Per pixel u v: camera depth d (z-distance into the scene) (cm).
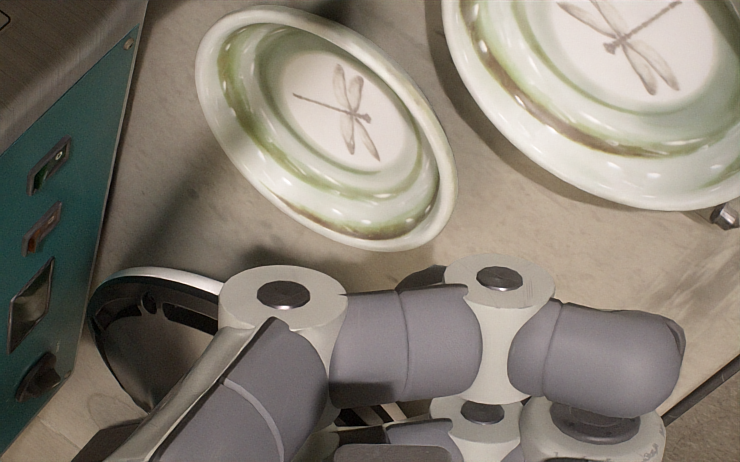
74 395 75.9
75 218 49.9
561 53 34.4
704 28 31.2
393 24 38.6
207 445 19.1
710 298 39.4
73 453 83.8
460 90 39.1
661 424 25.0
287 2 40.6
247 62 41.8
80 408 76.9
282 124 43.4
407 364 23.1
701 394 43.1
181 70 46.3
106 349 55.8
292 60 40.9
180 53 45.6
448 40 34.3
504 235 42.8
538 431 24.5
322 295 23.1
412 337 23.1
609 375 23.0
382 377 23.0
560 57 34.6
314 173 44.1
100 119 44.9
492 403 24.3
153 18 45.0
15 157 39.5
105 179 50.2
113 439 72.2
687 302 40.1
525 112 35.5
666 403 44.4
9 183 40.5
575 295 43.0
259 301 22.8
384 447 15.5
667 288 40.2
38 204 44.6
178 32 44.8
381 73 36.7
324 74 40.6
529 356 23.5
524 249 42.8
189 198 52.3
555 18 33.7
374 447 15.5
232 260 53.9
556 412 24.8
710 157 33.3
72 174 46.0
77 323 61.5
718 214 35.5
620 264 40.6
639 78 33.6
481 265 24.7
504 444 24.8
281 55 41.0
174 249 56.1
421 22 37.9
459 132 40.4
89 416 77.0
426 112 37.1
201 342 49.9
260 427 20.1
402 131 40.4
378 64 36.6
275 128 43.6
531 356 23.5
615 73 33.9
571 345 23.2
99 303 53.4
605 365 23.0
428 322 23.2
